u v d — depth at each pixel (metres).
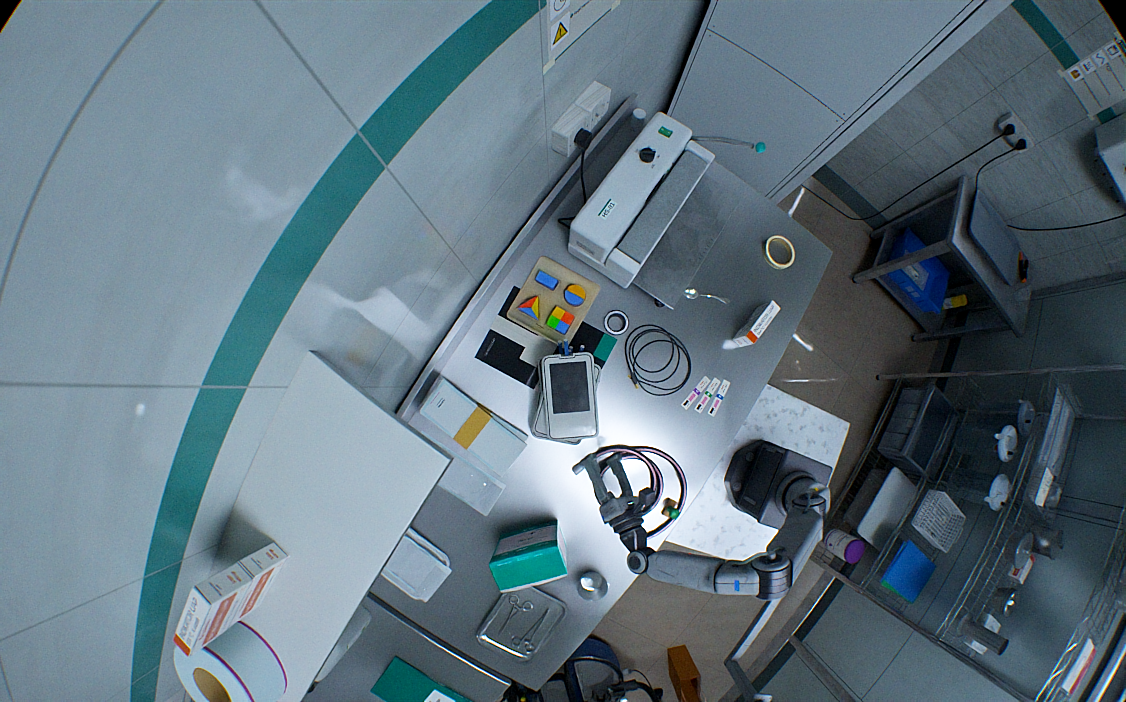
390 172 0.405
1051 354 1.020
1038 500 0.724
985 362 1.447
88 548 0.206
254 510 0.458
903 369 1.885
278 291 0.355
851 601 1.533
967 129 0.964
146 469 0.269
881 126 1.308
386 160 0.385
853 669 1.242
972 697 0.661
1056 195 0.787
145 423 0.251
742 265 1.015
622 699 1.820
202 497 0.379
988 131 0.885
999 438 0.970
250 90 0.191
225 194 0.229
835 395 1.881
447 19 0.300
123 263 0.172
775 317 1.010
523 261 1.015
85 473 0.192
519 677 0.973
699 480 0.995
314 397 0.463
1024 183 0.899
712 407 1.001
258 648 0.424
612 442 0.999
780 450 0.941
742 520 1.107
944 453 1.430
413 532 0.970
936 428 1.556
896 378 1.720
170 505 0.322
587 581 0.985
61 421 0.158
